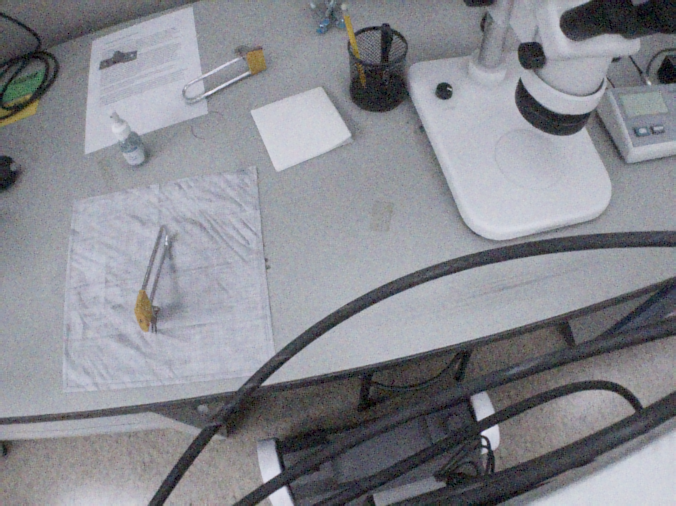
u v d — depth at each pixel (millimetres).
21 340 578
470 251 616
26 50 872
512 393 1347
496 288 592
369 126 709
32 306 601
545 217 593
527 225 591
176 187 675
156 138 719
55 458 1280
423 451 159
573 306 576
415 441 1127
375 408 1351
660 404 80
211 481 1263
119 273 618
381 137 700
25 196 686
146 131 726
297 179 673
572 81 447
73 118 754
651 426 80
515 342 1416
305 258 620
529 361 113
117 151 713
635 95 657
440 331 571
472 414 1168
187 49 808
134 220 654
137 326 585
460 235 626
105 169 699
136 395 546
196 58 795
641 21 355
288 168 682
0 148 739
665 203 636
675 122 650
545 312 574
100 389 548
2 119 767
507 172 622
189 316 589
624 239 124
